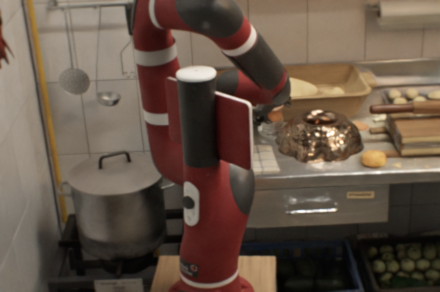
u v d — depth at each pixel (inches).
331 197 88.28
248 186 69.47
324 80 108.14
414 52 109.49
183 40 107.86
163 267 80.04
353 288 108.21
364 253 108.80
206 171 66.96
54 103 111.67
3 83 93.58
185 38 107.74
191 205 68.15
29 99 105.88
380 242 112.61
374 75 109.90
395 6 102.72
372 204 88.83
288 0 105.67
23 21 104.77
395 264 107.34
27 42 106.38
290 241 112.37
